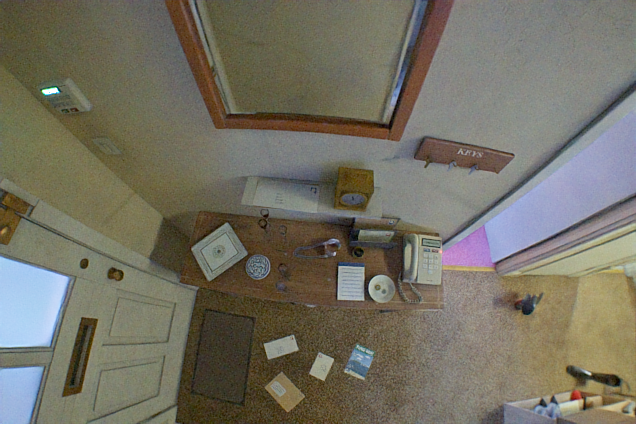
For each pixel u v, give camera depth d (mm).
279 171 735
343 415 1287
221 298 1627
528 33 271
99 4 279
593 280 1610
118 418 779
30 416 431
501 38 293
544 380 1282
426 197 775
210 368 1399
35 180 496
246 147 643
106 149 654
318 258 948
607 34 224
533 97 370
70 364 595
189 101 499
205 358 1427
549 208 1177
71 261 643
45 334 532
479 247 1799
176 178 825
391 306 869
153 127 581
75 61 374
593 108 342
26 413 422
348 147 606
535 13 242
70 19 292
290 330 1541
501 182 638
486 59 333
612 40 228
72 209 640
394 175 690
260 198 729
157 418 1043
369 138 567
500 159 534
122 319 902
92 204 729
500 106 411
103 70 405
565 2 213
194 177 809
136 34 340
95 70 402
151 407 1028
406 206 846
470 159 557
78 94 443
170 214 1165
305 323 1564
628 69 253
